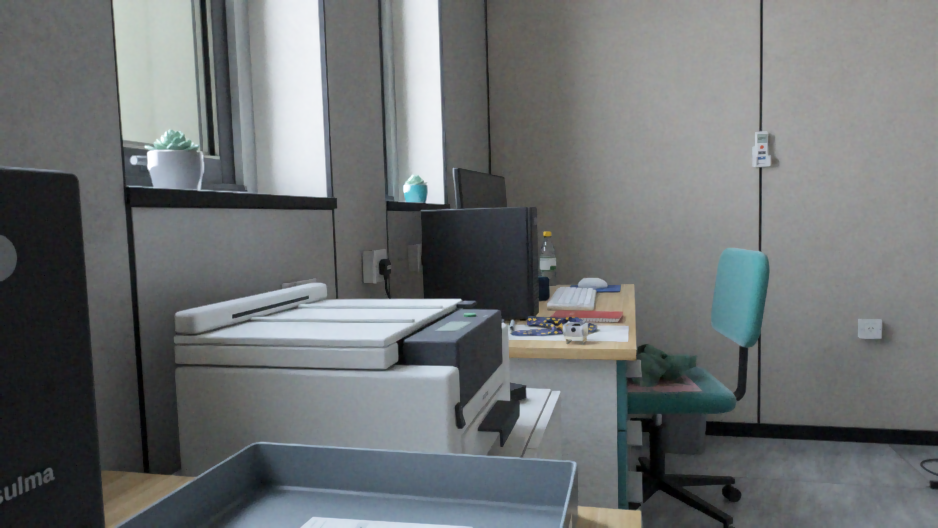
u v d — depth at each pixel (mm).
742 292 2085
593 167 3061
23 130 744
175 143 1062
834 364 2886
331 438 808
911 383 2820
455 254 1784
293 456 674
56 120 787
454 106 2557
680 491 2170
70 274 308
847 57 2772
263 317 949
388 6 2408
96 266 843
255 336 826
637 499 1523
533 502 617
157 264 952
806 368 2915
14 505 280
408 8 2426
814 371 2908
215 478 617
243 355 830
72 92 809
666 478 2249
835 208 2832
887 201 2782
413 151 2468
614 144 3030
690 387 2108
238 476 653
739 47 2869
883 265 2807
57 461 301
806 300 2891
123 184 892
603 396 1393
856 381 2871
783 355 2933
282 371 818
